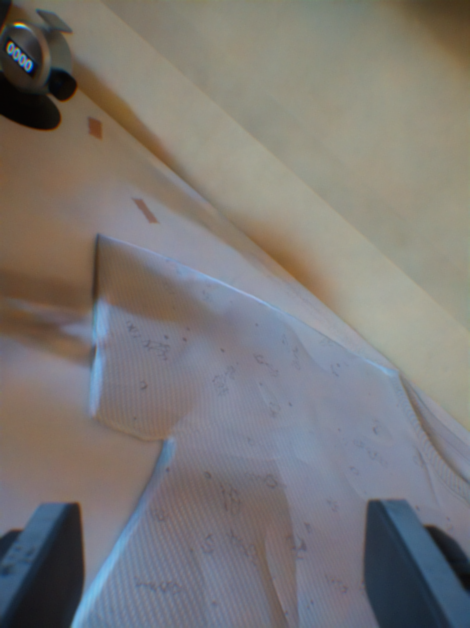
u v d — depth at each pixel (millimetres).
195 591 208
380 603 93
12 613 69
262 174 448
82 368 252
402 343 483
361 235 447
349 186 431
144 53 430
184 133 452
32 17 444
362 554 282
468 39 359
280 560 244
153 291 319
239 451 276
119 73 445
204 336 322
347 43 383
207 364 306
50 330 255
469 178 401
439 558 81
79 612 178
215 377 303
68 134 389
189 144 455
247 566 231
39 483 201
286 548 252
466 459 445
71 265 295
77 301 280
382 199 428
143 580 198
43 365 239
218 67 418
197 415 275
